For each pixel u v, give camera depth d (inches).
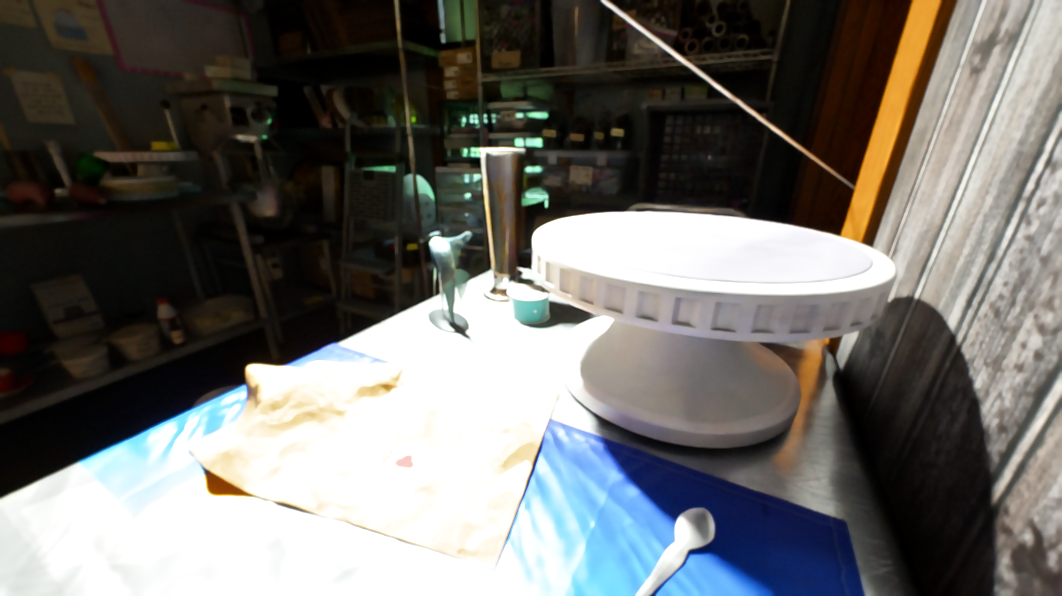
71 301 70.83
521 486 11.76
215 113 79.05
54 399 55.52
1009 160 10.33
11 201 58.65
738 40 52.56
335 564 9.69
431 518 10.82
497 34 66.76
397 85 101.81
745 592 9.14
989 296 10.03
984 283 10.33
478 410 14.97
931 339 12.27
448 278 21.60
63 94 71.49
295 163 110.51
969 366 10.25
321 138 115.87
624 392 14.59
